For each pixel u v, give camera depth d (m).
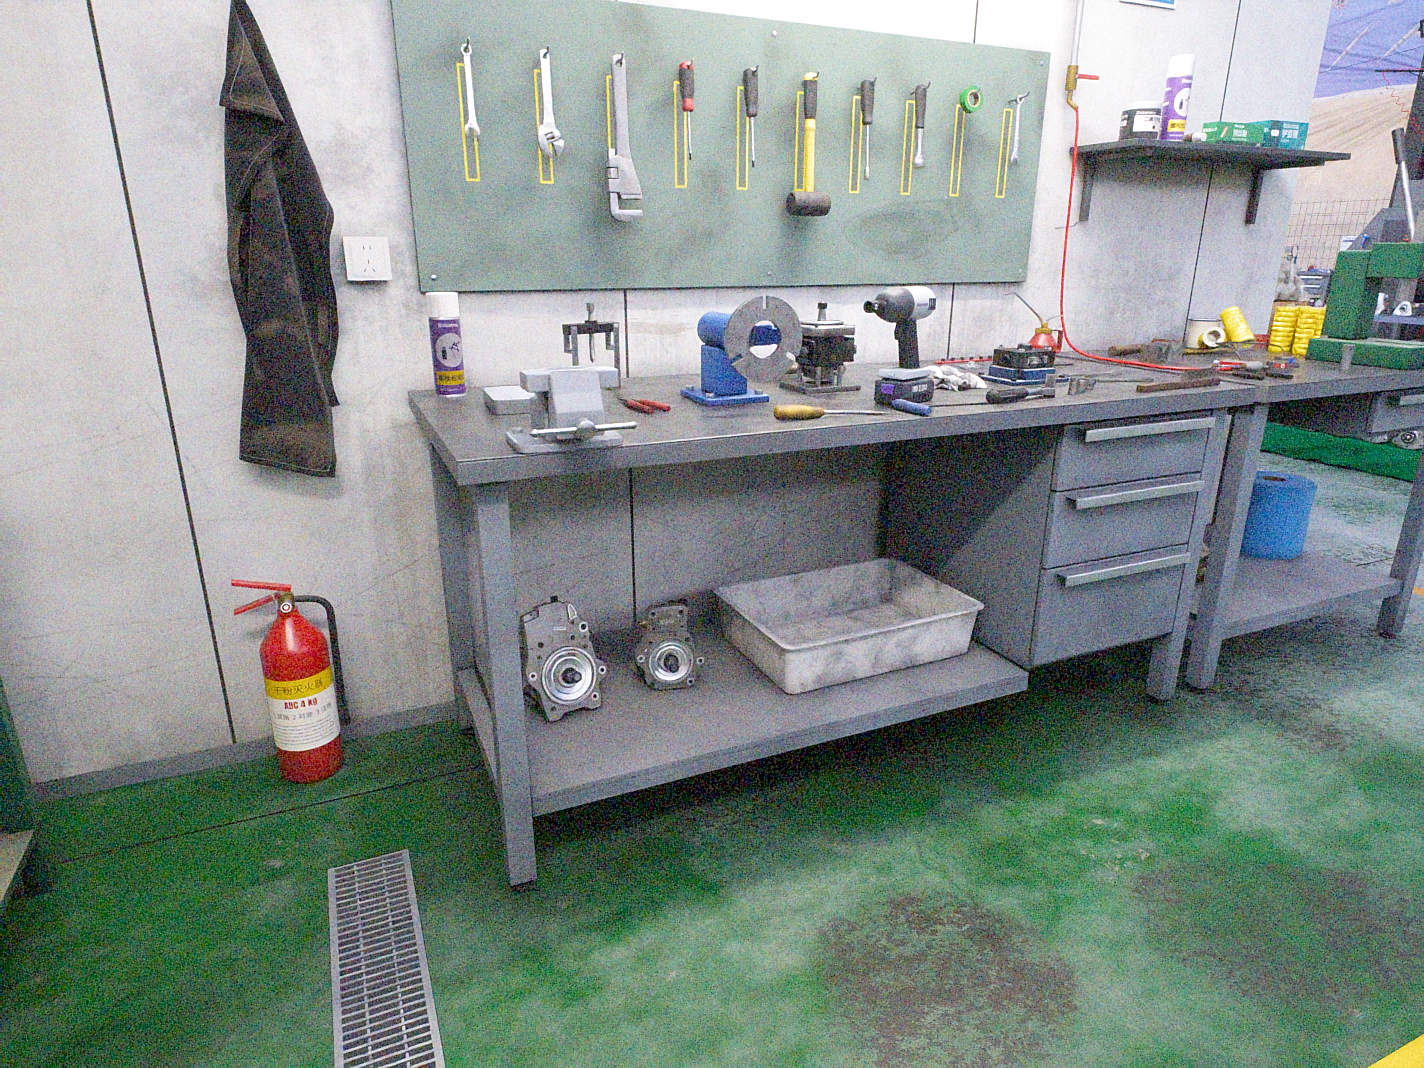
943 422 1.660
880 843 1.754
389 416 1.942
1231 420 3.046
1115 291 2.724
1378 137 12.312
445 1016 1.357
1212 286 2.895
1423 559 3.362
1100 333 2.748
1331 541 3.565
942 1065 1.278
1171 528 2.087
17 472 1.689
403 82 1.753
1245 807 1.870
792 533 2.481
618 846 1.743
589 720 1.830
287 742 1.901
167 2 1.580
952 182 2.347
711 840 1.761
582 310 2.052
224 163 1.640
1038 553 1.963
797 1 2.053
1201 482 2.032
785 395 1.876
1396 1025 1.346
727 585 2.210
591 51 1.882
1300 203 13.393
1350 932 1.529
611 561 2.271
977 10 2.252
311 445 1.812
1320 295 13.302
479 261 1.910
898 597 2.378
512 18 1.801
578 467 1.383
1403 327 8.523
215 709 1.967
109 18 1.554
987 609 2.145
